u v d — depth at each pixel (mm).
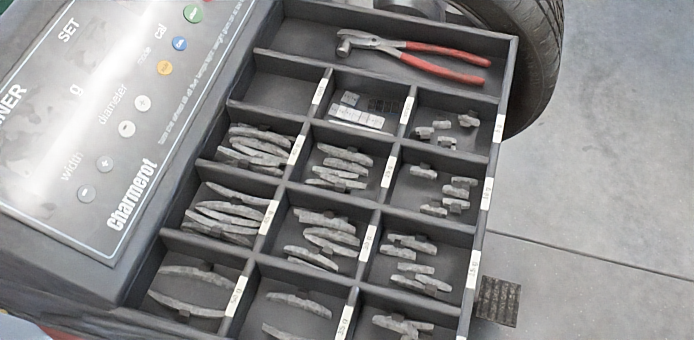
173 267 832
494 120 976
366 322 791
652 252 1668
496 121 923
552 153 1861
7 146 757
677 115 1941
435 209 877
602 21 2192
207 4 992
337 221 854
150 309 805
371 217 835
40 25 840
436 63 1054
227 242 855
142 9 928
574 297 1596
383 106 999
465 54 1049
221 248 808
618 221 1724
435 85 968
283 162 930
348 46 1057
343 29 1085
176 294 816
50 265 732
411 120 961
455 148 943
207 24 977
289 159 889
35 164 765
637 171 1820
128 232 790
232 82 964
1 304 881
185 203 880
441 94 966
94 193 785
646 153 1857
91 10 885
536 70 1186
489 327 1553
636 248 1675
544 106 1274
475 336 1540
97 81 848
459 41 1055
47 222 746
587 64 2072
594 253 1668
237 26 1005
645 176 1810
